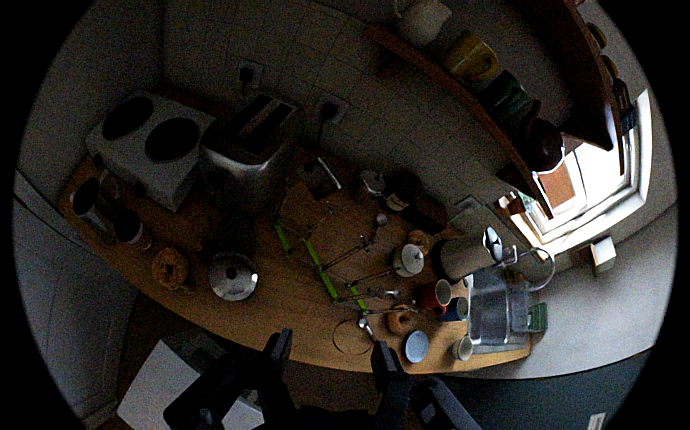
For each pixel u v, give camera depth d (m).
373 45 0.348
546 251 0.594
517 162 0.294
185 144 0.358
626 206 0.317
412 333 0.504
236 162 0.295
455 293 0.670
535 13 0.108
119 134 0.262
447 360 0.529
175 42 0.319
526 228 0.769
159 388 0.261
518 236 0.771
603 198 0.467
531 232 0.817
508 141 0.270
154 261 0.284
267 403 0.055
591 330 0.464
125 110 0.282
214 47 0.364
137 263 0.278
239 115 0.343
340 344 0.425
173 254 0.313
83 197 0.164
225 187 0.340
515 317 0.820
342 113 0.521
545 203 0.338
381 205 0.660
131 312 0.673
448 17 0.184
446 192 0.683
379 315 0.502
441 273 0.654
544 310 0.847
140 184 0.293
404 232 0.669
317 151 0.644
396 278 0.577
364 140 0.594
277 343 0.107
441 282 0.548
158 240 0.325
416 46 0.241
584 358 0.406
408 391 0.077
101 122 0.233
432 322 0.568
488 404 0.870
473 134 0.467
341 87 0.461
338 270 0.507
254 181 0.329
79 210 0.152
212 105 0.528
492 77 0.321
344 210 0.593
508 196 0.722
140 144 0.301
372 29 0.194
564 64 0.160
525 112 0.349
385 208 0.655
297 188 0.552
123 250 0.266
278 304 0.407
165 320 0.792
